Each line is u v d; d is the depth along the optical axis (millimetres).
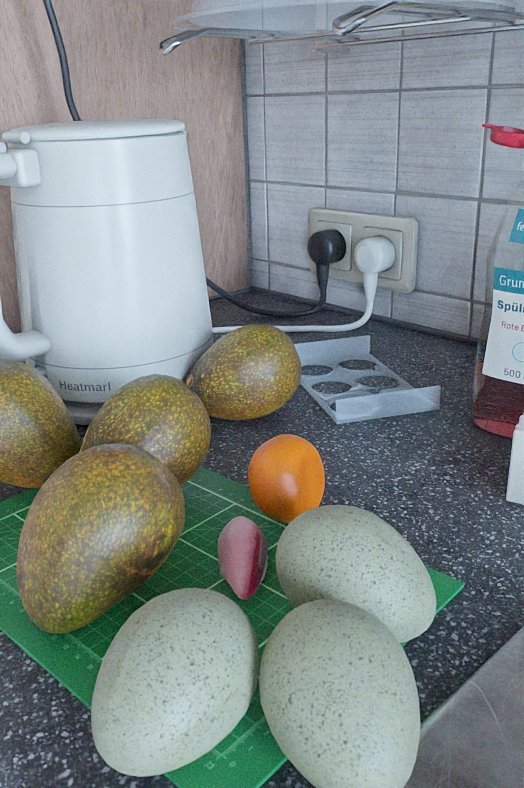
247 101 896
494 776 273
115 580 336
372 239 770
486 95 668
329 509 337
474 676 318
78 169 513
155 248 546
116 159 515
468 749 285
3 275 746
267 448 421
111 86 772
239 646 275
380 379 661
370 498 467
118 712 252
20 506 466
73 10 724
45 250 538
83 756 289
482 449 526
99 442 431
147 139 524
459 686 317
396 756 243
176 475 438
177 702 254
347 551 315
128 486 339
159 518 345
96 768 284
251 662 278
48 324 559
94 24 742
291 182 879
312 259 837
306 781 275
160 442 425
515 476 449
